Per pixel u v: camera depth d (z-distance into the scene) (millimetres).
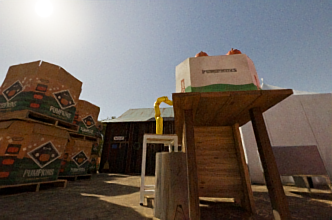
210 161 1607
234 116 1414
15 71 2674
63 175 3425
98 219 1140
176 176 1226
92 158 6798
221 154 1623
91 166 6701
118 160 7510
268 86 7229
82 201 1688
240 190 1470
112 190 2428
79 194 2079
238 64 1254
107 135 8115
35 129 2248
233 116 1414
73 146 3716
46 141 2392
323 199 1915
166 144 7519
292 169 2201
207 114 1366
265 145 1066
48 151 2402
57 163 2523
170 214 1121
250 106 1173
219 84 1198
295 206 1566
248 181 1401
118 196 1973
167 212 1137
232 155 1606
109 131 8196
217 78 1221
